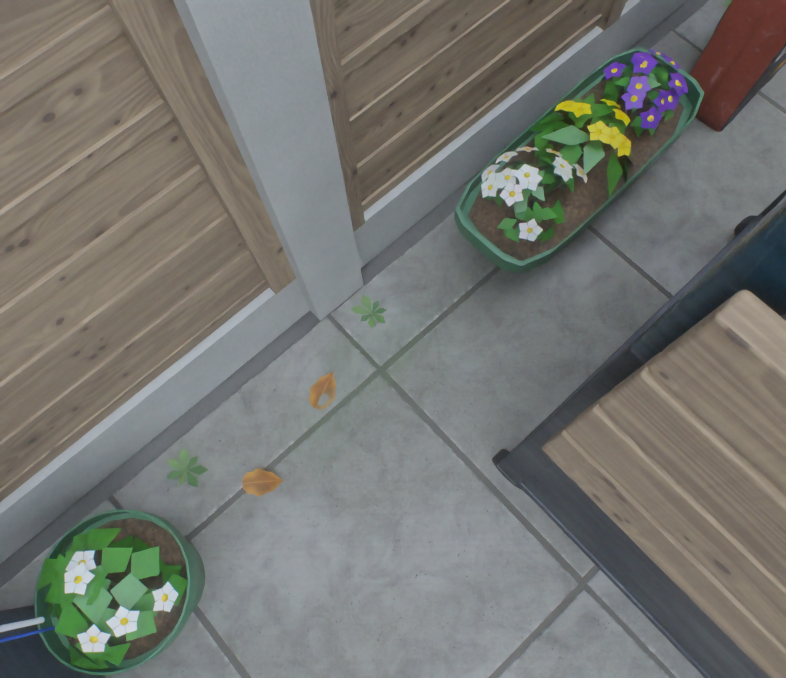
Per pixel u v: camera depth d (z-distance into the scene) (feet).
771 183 3.941
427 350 3.646
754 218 3.657
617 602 3.195
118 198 2.054
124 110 1.812
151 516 2.840
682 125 3.556
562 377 3.577
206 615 3.224
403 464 3.439
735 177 3.961
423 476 3.416
